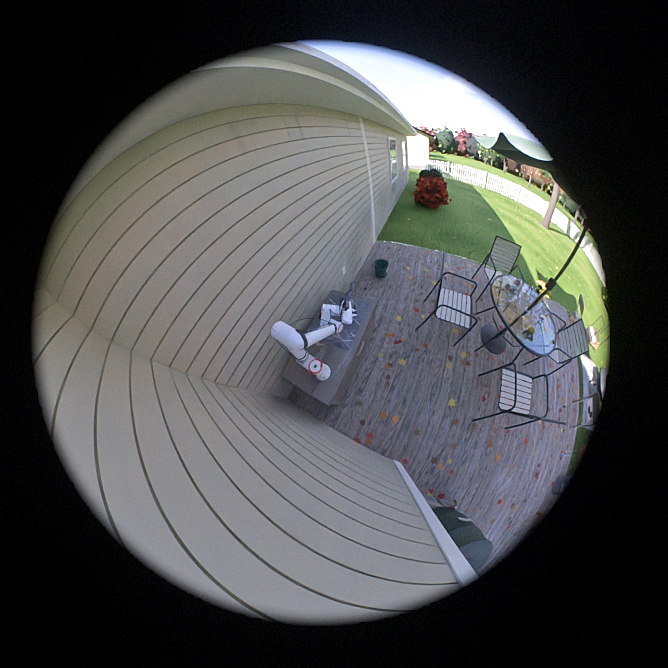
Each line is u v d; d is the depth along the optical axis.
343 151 1.085
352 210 1.713
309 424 1.261
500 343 1.260
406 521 0.312
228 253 0.726
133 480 0.084
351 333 1.391
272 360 1.380
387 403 1.502
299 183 0.901
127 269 0.324
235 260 0.780
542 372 0.821
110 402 0.165
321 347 1.412
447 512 0.504
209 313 0.751
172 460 0.211
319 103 0.482
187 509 0.124
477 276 1.852
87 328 0.196
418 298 2.009
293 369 1.380
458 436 1.075
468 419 1.113
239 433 0.547
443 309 1.419
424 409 1.346
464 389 1.278
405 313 1.959
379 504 0.424
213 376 0.877
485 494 0.577
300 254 1.234
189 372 0.720
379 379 1.656
